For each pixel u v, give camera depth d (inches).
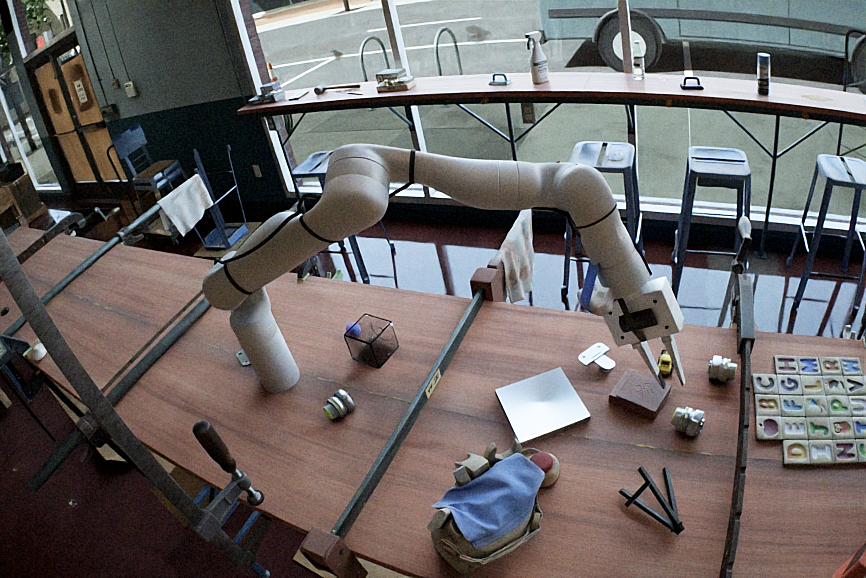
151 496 83.08
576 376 39.75
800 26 182.33
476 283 49.29
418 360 44.90
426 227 147.75
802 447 27.85
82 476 87.96
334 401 40.04
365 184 27.36
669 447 32.06
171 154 185.10
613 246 28.52
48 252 84.82
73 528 75.96
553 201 30.28
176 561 70.48
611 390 37.73
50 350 20.63
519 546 27.13
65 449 39.46
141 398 46.15
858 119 72.17
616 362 39.96
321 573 67.46
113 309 61.63
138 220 82.93
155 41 155.08
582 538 28.13
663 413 34.63
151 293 63.11
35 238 94.04
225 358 49.54
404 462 36.10
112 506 81.05
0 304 70.98
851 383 30.36
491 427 37.38
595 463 32.68
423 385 40.49
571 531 28.75
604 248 28.66
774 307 93.35
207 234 173.03
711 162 88.78
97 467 90.08
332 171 28.17
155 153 189.59
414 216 151.13
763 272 102.95
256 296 41.04
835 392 30.30
